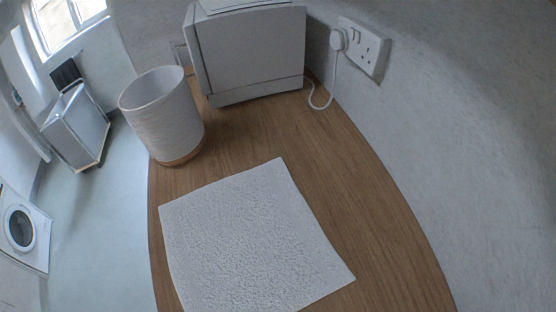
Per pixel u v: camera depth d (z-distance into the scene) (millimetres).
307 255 345
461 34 166
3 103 703
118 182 1499
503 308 121
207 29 385
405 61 296
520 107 115
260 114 564
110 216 1307
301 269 330
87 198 1397
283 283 317
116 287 983
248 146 499
